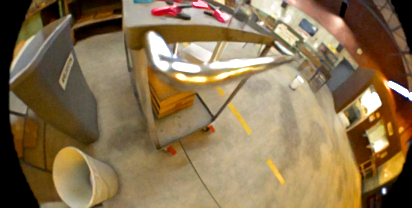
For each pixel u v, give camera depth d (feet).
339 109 9.416
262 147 3.443
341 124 8.867
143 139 2.436
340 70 13.767
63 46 0.733
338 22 10.447
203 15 0.981
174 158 2.453
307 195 2.591
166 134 2.214
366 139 5.523
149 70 2.507
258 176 2.776
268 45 1.234
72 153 0.869
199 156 2.689
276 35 18.296
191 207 1.846
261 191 2.491
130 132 2.394
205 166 2.577
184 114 2.640
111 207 1.137
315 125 5.615
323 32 14.003
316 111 6.868
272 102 5.127
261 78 6.098
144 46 0.339
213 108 3.748
